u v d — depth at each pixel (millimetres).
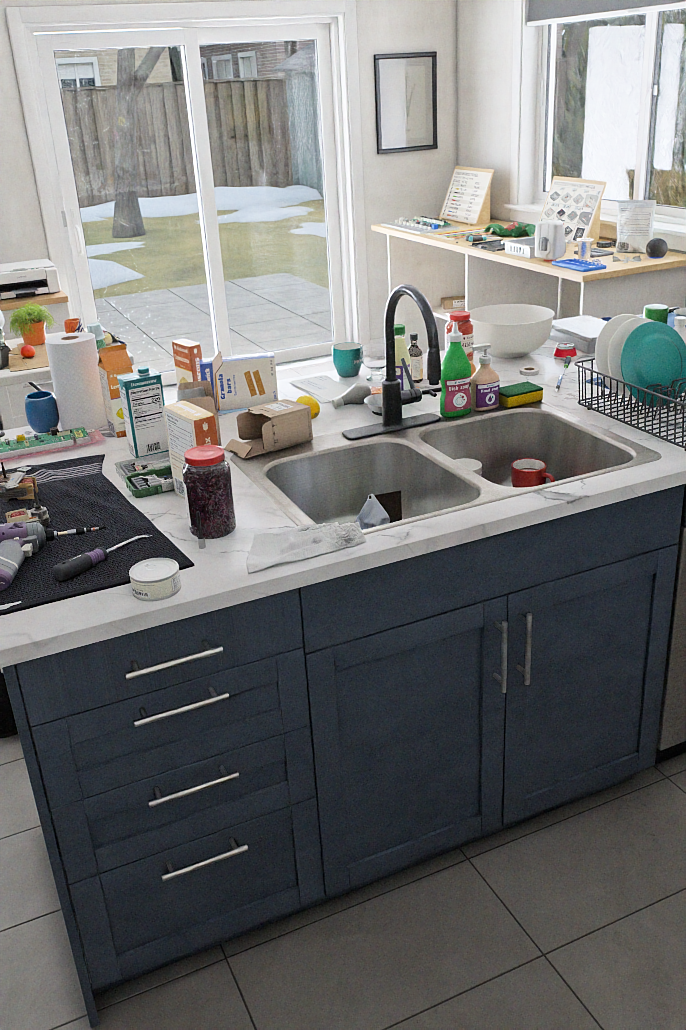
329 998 1933
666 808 2370
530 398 2428
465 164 6042
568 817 2362
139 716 1675
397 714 1948
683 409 2026
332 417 2429
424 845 2116
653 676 2238
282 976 1986
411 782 2038
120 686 1637
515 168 5549
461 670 1979
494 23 5447
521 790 2187
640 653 2201
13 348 4013
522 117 5413
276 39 5501
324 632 1780
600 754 2275
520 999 1907
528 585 1958
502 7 5349
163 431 2238
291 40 5549
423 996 1925
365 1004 1916
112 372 2307
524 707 2088
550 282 5386
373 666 1873
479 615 1931
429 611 1870
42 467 2201
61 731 1620
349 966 1999
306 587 1725
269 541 1783
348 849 2031
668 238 4561
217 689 1725
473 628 1937
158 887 1848
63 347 2339
